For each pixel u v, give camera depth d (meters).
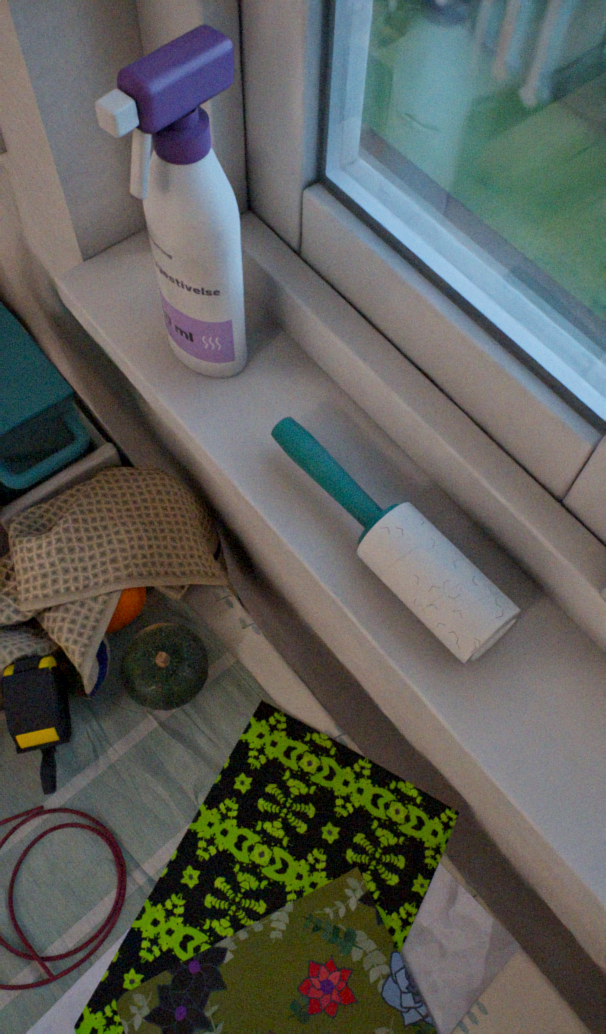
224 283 0.551
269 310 0.663
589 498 0.520
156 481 0.777
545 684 0.540
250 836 0.661
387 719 0.755
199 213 0.502
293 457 0.582
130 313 0.670
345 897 0.642
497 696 0.536
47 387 0.706
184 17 0.517
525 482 0.550
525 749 0.521
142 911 0.635
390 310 0.581
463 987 0.619
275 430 0.587
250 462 0.610
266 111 0.563
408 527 0.534
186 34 0.448
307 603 0.748
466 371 0.549
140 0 0.548
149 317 0.669
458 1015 0.611
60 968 0.619
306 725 0.702
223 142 0.589
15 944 0.625
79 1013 0.605
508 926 0.840
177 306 0.584
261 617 0.948
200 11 0.500
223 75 0.459
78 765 0.685
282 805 0.672
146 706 0.684
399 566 0.530
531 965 0.629
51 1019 0.603
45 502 0.751
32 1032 0.599
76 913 0.636
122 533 0.723
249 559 0.831
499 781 0.512
